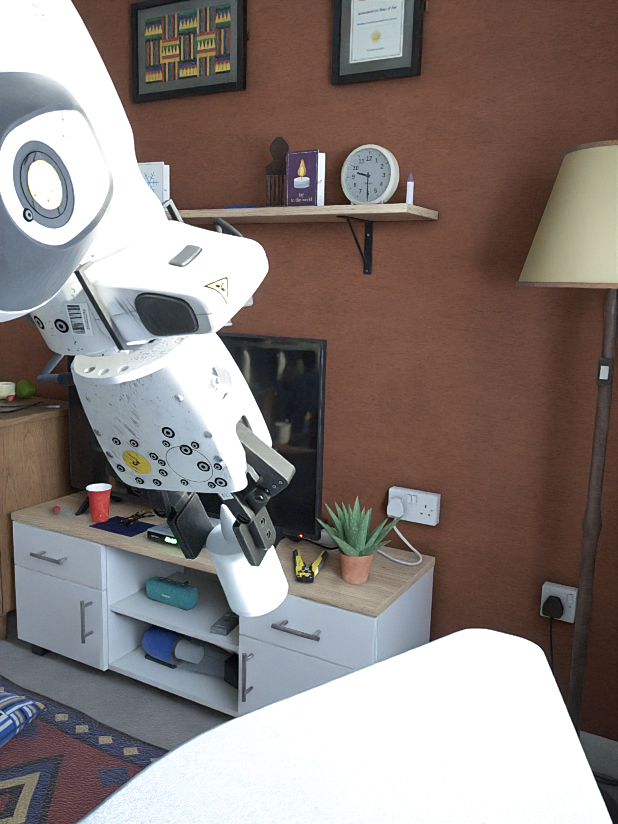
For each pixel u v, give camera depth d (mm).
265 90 2192
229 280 362
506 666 764
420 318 2048
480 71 1877
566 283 1442
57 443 2598
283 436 2054
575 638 1713
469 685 725
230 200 2306
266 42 2168
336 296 2168
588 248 1429
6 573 2468
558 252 1477
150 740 2046
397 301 2075
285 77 2153
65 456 2637
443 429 2060
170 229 396
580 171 1474
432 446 2083
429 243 2006
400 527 2168
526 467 1958
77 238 294
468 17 1874
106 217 329
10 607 2498
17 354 2899
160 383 408
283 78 2157
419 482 2118
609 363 1577
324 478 2275
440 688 719
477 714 677
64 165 292
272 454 448
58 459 2610
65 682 2326
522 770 600
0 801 1787
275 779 582
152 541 2171
